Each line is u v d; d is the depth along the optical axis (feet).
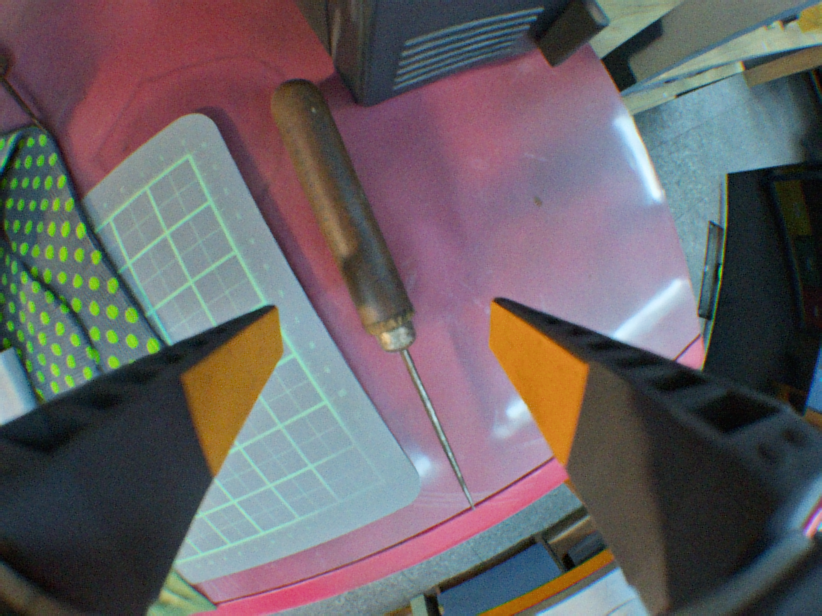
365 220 0.413
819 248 2.068
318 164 0.389
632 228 0.533
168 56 0.391
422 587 3.949
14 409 0.393
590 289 0.537
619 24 0.631
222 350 0.237
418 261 0.494
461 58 0.379
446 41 0.315
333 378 0.491
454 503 0.563
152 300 0.439
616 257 0.536
